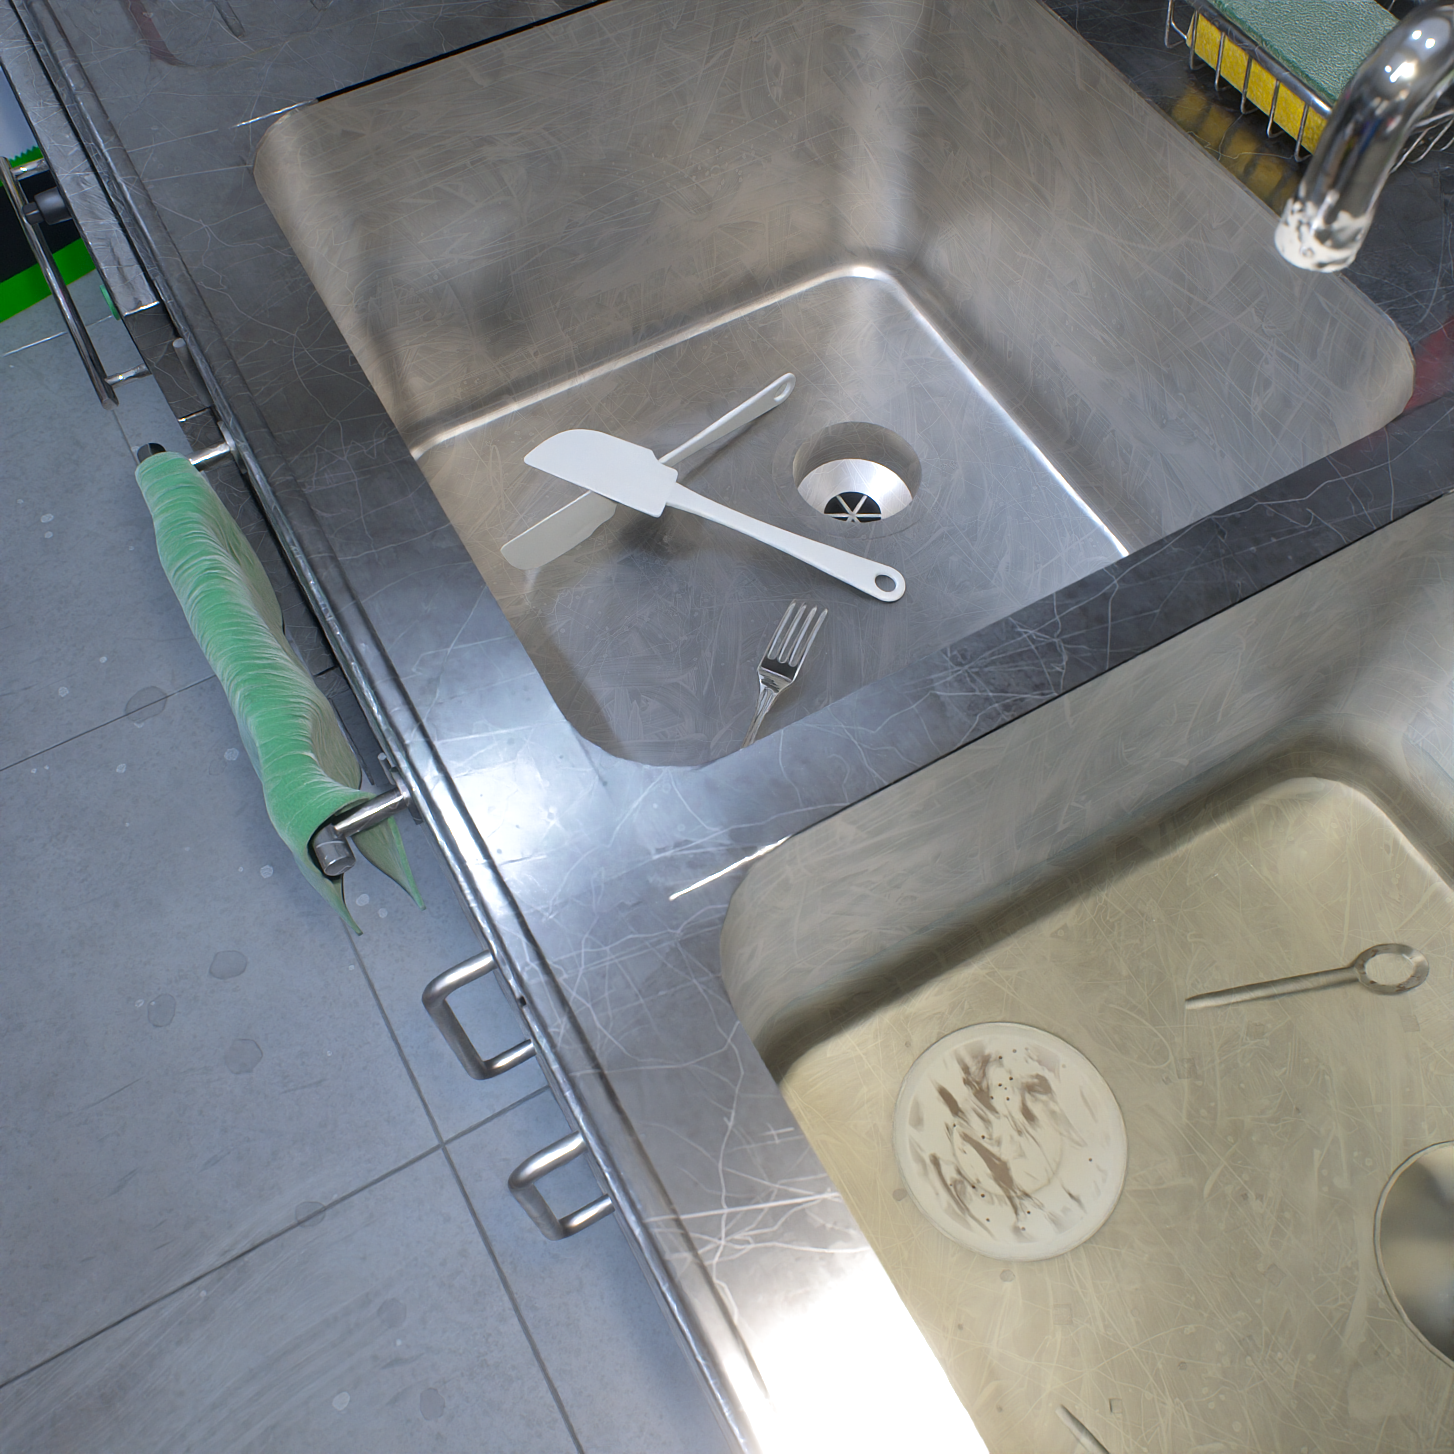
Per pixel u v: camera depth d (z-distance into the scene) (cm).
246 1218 126.7
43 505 167.4
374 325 84.3
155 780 148.9
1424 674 70.1
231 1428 118.3
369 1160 129.2
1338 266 40.0
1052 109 78.1
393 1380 120.0
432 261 83.0
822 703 83.4
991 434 93.5
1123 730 61.0
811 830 51.6
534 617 86.5
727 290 97.5
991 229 88.4
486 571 88.2
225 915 141.2
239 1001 136.8
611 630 86.0
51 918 141.2
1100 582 56.3
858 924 63.1
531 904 49.6
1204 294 73.5
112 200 91.3
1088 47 73.4
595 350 95.3
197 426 95.8
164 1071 133.4
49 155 93.6
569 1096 54.0
